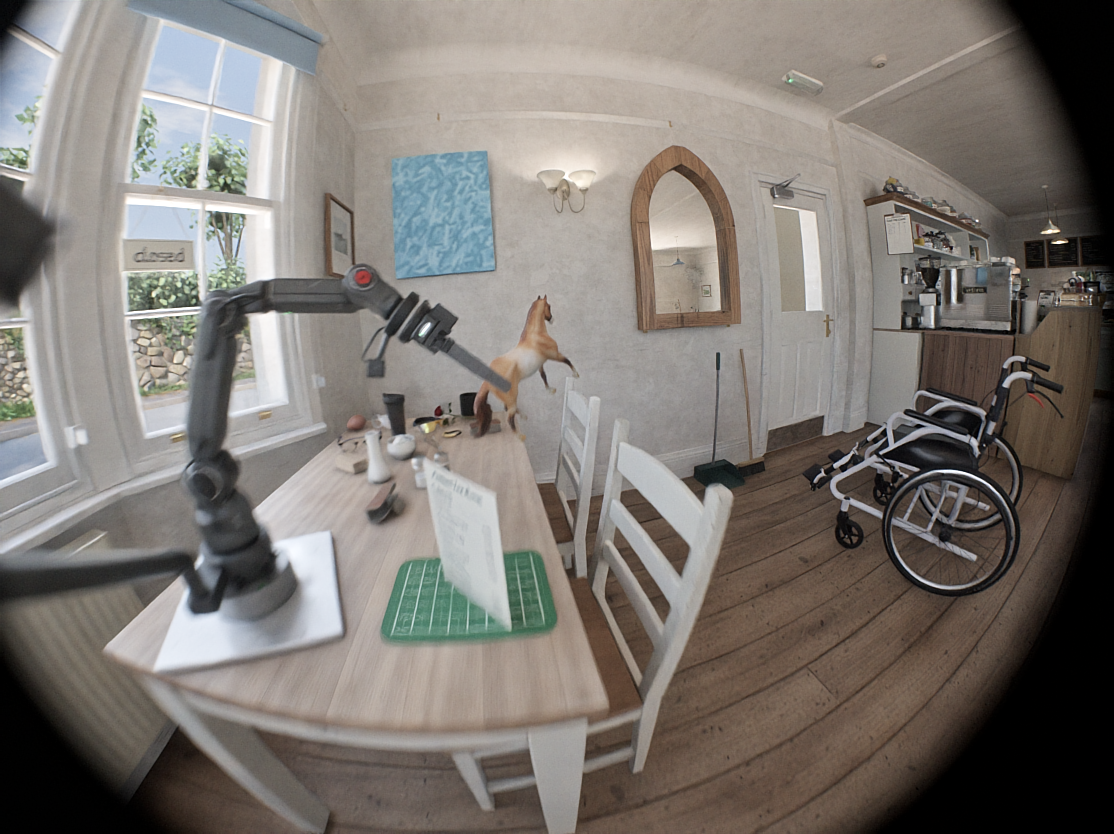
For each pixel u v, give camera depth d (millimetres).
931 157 1892
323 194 1293
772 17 1094
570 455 1952
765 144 1862
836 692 483
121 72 450
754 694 595
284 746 484
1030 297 2267
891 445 896
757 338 2012
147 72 556
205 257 841
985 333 1180
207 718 236
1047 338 710
